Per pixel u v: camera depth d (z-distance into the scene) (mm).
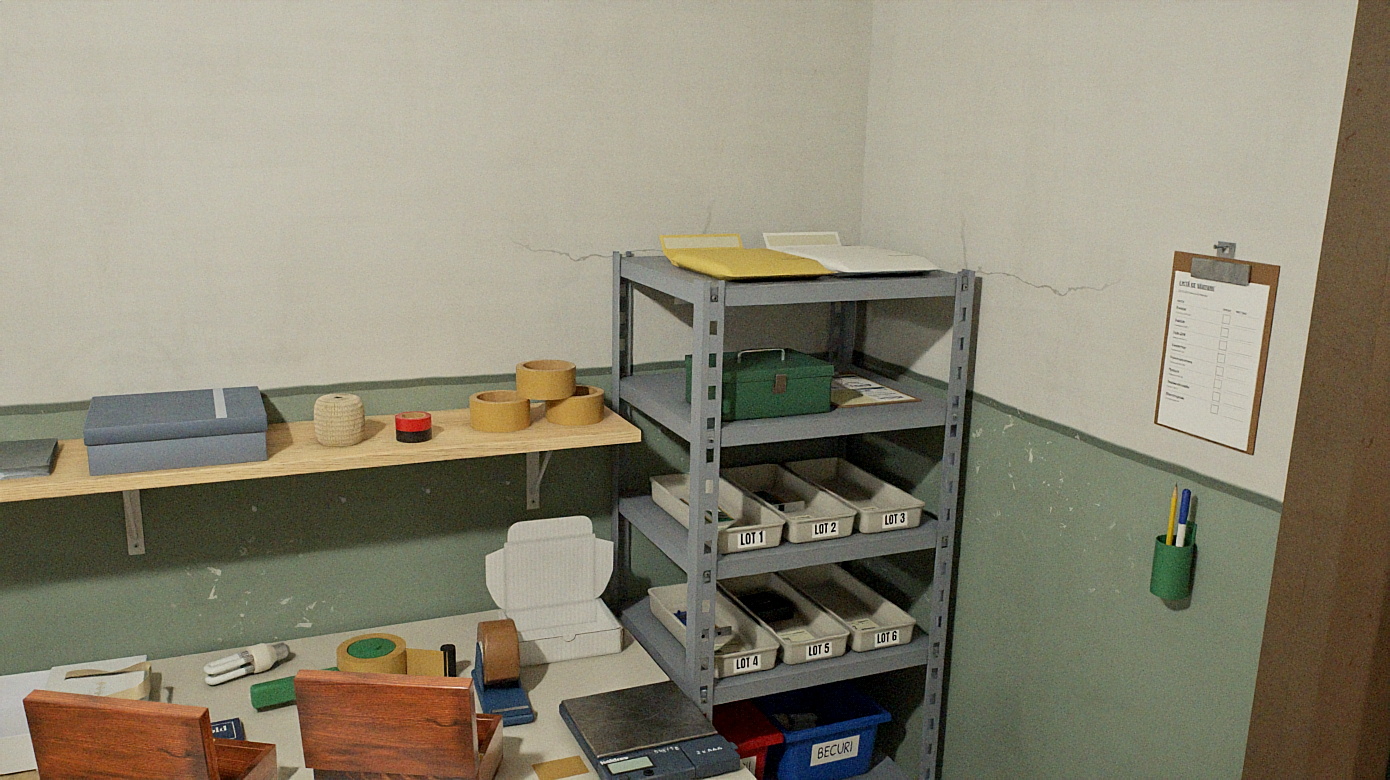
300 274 1873
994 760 2000
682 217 2115
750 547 1880
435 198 1931
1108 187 1653
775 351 1973
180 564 1901
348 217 1883
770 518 1935
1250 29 1417
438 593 2091
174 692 1793
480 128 1934
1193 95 1503
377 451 1761
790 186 2188
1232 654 1512
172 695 1784
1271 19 1389
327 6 1799
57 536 1817
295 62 1799
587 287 2072
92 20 1679
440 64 1886
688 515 1956
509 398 1956
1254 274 1433
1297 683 1420
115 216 1748
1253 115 1422
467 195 1951
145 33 1710
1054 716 1846
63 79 1682
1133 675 1680
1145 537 1638
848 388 2053
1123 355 1651
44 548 1814
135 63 1713
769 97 2129
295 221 1852
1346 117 1305
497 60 1920
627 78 2015
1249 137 1429
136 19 1701
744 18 2075
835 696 2316
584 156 2016
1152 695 1648
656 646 2031
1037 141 1783
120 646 1893
